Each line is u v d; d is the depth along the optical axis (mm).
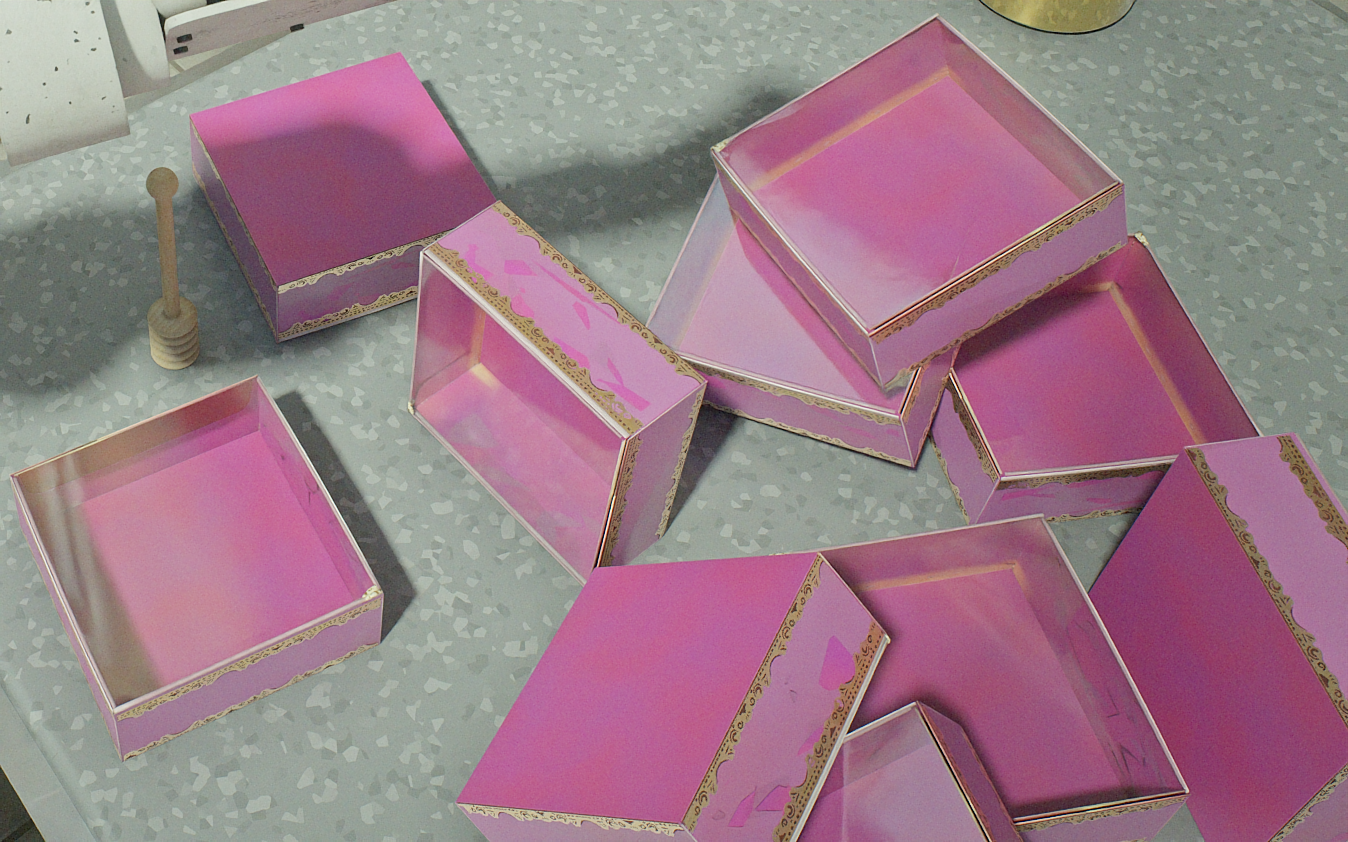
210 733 627
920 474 690
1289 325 732
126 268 772
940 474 689
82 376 733
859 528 674
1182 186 785
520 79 843
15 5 443
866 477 689
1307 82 826
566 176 800
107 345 744
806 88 833
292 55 859
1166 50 843
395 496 690
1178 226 770
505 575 665
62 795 623
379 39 865
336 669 642
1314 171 789
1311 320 734
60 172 811
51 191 804
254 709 632
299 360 736
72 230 787
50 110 453
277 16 484
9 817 1340
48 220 792
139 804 610
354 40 865
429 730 625
